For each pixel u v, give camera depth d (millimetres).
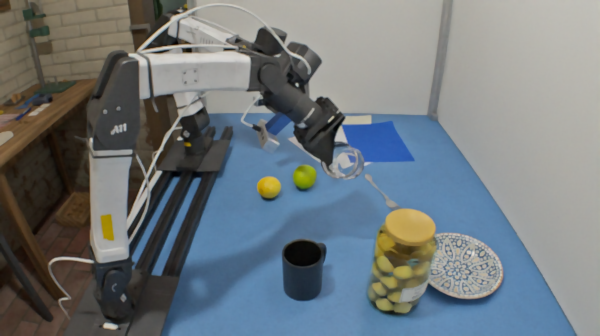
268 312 669
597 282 533
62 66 1886
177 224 892
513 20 839
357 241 845
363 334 624
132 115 453
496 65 953
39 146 1993
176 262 737
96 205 489
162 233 817
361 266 775
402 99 1476
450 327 625
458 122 1245
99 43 1828
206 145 1165
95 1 1704
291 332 629
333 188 1036
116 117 439
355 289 719
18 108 1530
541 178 748
